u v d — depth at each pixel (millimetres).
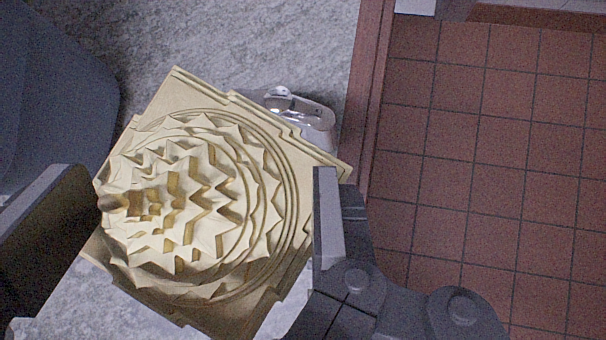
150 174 90
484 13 1125
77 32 455
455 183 1132
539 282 1078
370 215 1147
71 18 458
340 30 422
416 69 1181
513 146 1126
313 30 425
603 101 1114
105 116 393
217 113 118
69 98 338
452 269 1106
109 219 99
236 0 438
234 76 428
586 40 1138
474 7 1103
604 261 1067
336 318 64
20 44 274
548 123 1124
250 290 113
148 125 118
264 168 109
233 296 113
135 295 119
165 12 446
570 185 1098
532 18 1111
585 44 1137
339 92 414
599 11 1039
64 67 327
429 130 1156
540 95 1134
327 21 424
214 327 114
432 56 1180
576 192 1094
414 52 1188
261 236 105
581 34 1141
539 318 1068
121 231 93
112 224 98
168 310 115
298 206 116
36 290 90
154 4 449
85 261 423
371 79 416
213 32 437
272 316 395
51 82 315
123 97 440
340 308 66
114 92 403
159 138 102
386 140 1167
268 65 426
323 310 66
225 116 116
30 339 419
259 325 121
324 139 339
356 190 103
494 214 1111
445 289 70
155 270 97
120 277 119
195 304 113
